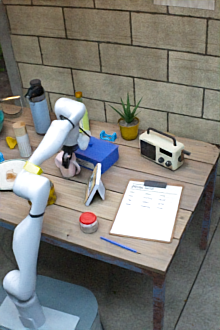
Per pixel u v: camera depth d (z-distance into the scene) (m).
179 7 1.920
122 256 1.382
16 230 1.372
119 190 1.647
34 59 2.517
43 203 1.336
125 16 2.074
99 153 1.726
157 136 1.730
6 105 2.262
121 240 1.439
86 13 2.157
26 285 1.425
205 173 1.694
